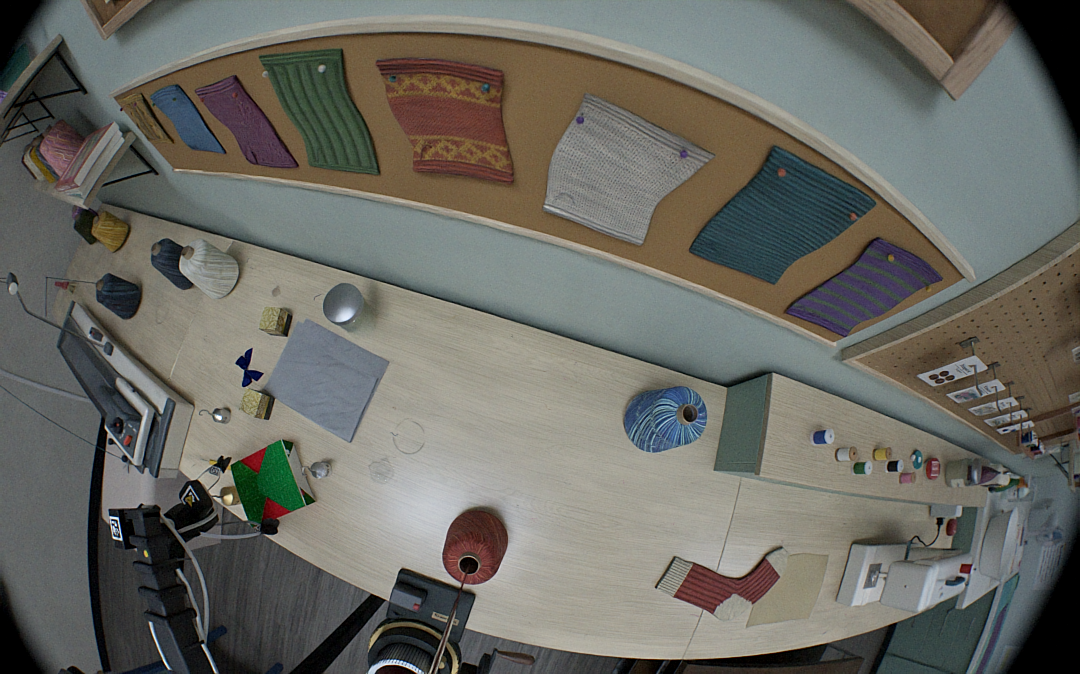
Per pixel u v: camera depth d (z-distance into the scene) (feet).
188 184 1.751
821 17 0.327
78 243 2.583
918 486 1.515
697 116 0.674
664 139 0.749
